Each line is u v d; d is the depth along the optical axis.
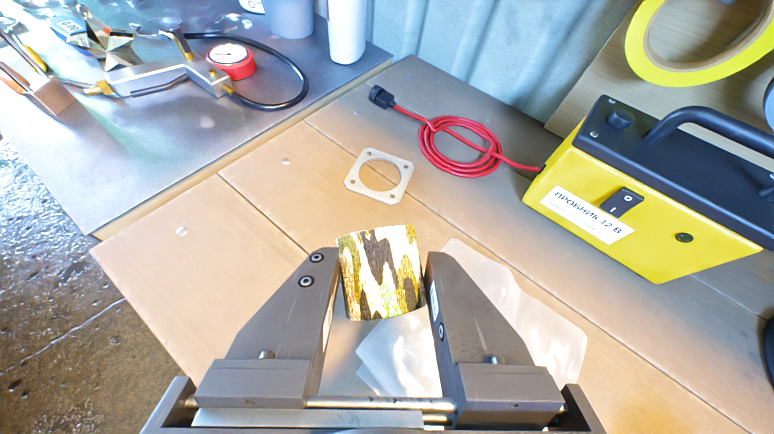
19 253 1.079
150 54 0.473
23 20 0.487
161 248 0.276
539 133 0.439
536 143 0.425
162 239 0.281
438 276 0.148
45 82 0.362
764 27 0.234
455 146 0.402
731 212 0.222
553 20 0.368
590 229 0.312
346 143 0.382
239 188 0.324
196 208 0.304
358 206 0.328
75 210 0.308
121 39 0.408
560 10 0.358
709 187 0.235
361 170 0.358
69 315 0.985
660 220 0.260
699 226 0.243
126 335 0.971
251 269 0.274
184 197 0.309
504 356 0.112
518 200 0.359
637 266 0.305
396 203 0.332
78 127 0.372
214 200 0.311
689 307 0.303
